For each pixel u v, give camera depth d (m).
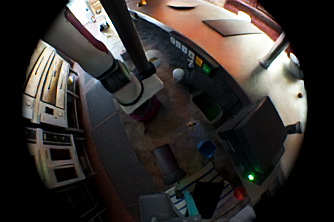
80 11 3.109
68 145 1.013
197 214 0.089
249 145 0.142
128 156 1.319
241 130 0.153
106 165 1.303
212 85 0.517
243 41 0.329
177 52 0.622
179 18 0.431
